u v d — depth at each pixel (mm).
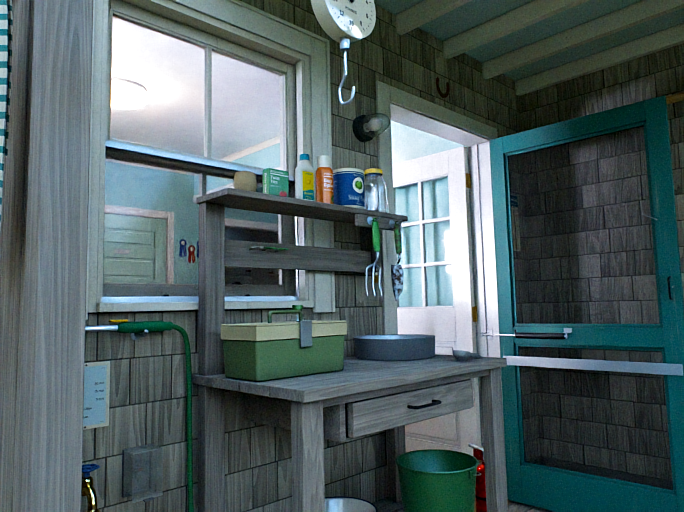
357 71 2393
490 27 2681
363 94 2407
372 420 1483
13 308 919
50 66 772
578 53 3069
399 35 2631
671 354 2424
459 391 1778
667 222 2464
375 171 2163
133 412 1576
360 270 2202
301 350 1569
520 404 2920
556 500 2742
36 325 731
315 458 1326
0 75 812
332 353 1654
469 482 1791
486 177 3166
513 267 2993
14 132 980
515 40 2900
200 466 1639
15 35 1015
